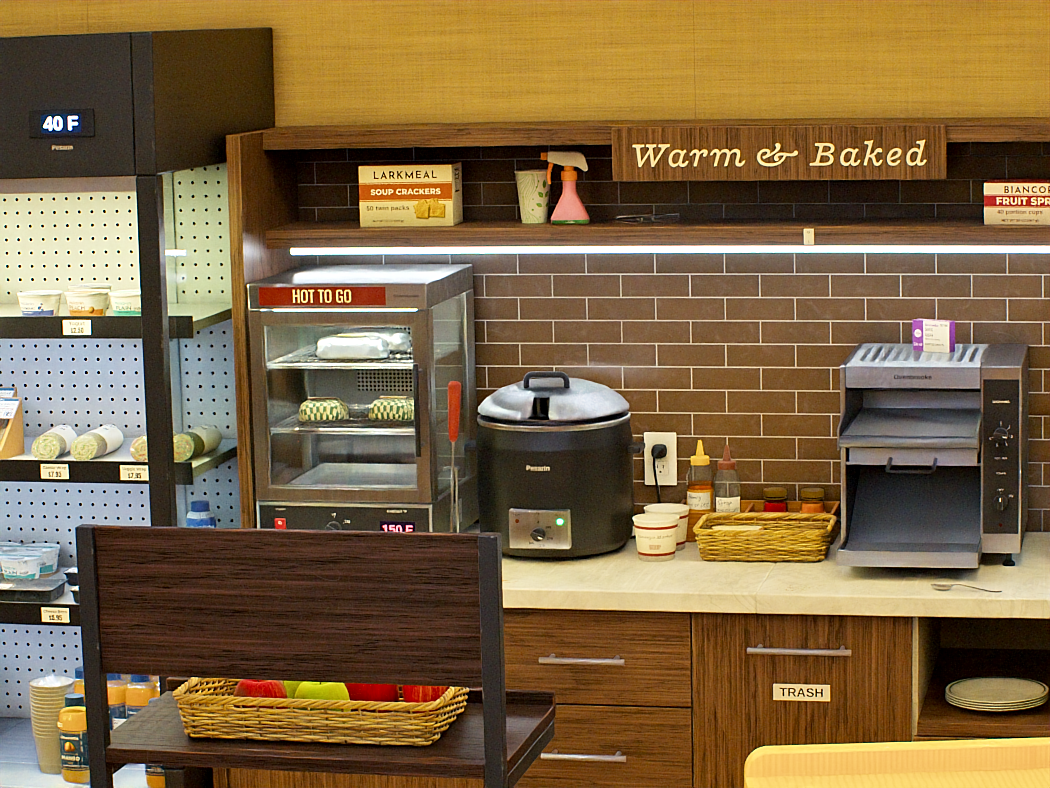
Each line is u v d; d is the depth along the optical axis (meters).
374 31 5.854
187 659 3.528
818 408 5.755
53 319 5.623
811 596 5.152
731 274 5.752
